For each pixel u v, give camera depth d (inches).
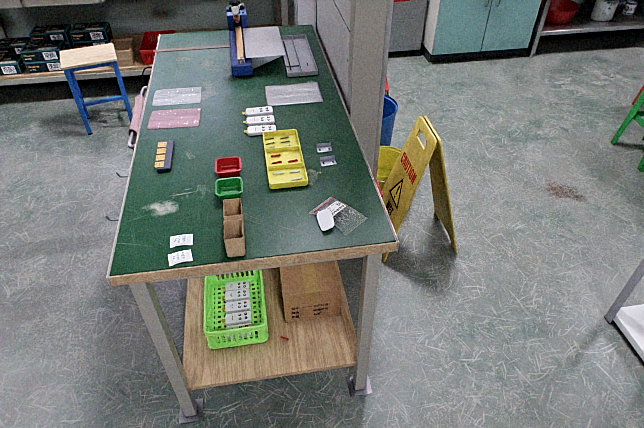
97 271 84.75
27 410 66.15
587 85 134.98
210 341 64.03
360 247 46.80
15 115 124.14
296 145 59.24
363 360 62.73
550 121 120.99
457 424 64.49
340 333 66.87
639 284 82.12
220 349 65.07
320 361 63.67
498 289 81.43
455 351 72.68
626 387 68.30
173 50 80.21
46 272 84.63
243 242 44.61
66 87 135.29
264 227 48.69
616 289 81.34
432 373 70.02
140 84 136.44
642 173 105.03
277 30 79.65
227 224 46.09
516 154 110.48
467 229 92.25
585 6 159.13
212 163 56.81
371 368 70.65
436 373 70.02
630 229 92.08
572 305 78.91
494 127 119.02
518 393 67.70
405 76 139.46
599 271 84.31
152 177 54.86
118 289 81.75
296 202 51.54
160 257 45.70
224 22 147.50
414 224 93.34
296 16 118.66
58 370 70.60
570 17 146.65
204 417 65.33
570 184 102.29
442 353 72.44
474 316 77.38
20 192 101.02
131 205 51.28
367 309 55.24
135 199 52.01
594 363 71.11
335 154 58.07
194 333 66.96
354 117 66.83
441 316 77.41
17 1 111.26
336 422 64.75
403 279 83.13
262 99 68.06
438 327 75.86
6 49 130.37
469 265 85.46
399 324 76.31
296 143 59.56
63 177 104.76
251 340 65.28
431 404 66.56
